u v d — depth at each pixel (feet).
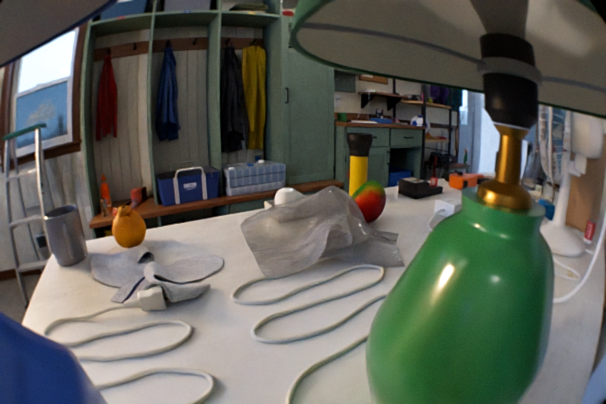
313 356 0.872
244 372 0.798
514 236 0.388
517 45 0.311
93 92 4.961
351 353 0.877
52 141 4.994
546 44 0.456
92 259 1.351
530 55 0.310
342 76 8.121
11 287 4.211
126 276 1.271
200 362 0.823
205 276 1.337
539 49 0.492
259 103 6.914
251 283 1.306
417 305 0.481
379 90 9.054
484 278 0.385
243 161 7.391
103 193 5.170
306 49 0.492
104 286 1.183
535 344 0.336
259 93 6.774
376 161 7.753
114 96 5.003
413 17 0.661
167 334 0.935
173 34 5.501
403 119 9.956
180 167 6.616
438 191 2.744
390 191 2.840
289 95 6.385
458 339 0.391
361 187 1.965
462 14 0.621
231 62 6.056
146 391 0.662
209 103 6.245
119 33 4.787
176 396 0.670
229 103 6.214
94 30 4.029
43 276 1.159
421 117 8.858
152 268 1.230
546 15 0.388
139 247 1.479
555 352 0.623
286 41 5.914
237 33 6.264
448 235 0.482
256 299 1.187
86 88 4.319
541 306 0.341
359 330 0.988
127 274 1.285
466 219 0.472
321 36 0.536
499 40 0.332
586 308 0.755
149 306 1.033
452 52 0.371
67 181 5.245
